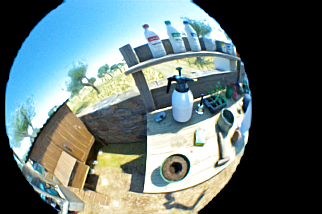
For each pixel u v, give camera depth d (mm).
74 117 1004
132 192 570
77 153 821
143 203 357
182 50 211
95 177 931
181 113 304
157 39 214
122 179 807
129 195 532
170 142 309
